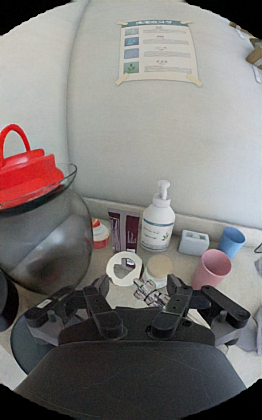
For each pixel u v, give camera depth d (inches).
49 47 4.71
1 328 2.54
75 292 3.78
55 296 3.04
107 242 14.60
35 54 4.19
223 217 13.58
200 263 8.83
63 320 2.71
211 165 11.56
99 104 11.88
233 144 9.57
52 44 4.60
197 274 9.06
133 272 5.73
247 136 8.42
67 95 11.95
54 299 2.88
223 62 4.76
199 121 9.88
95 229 13.38
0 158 3.67
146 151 13.24
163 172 13.76
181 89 8.71
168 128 11.32
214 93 7.65
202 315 2.93
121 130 12.87
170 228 12.23
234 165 10.52
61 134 14.08
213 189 12.63
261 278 8.50
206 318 2.67
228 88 6.61
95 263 12.41
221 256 9.14
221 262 9.12
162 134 11.83
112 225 9.52
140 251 14.00
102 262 12.58
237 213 12.64
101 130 13.47
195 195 13.71
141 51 6.97
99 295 3.21
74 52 7.85
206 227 14.26
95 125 13.34
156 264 9.98
